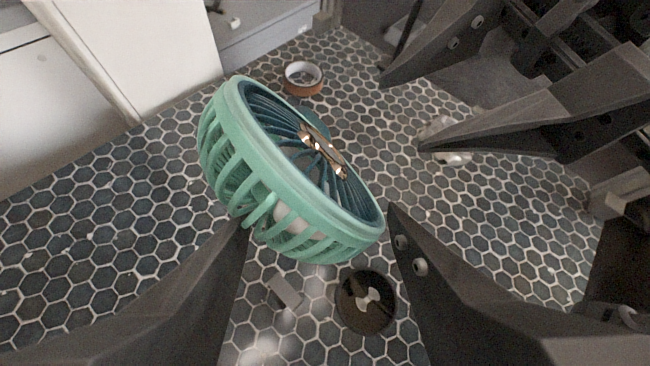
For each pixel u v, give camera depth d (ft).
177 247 1.301
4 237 1.228
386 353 1.199
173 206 1.395
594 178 5.211
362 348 1.196
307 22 3.746
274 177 0.252
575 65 0.398
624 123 0.336
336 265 1.356
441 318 0.266
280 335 1.181
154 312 0.222
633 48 0.304
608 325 0.172
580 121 0.392
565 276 1.485
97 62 1.357
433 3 7.648
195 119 1.675
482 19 0.453
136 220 1.338
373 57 2.192
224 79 1.868
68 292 1.158
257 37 3.214
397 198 1.587
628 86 0.303
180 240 1.319
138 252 1.269
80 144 1.968
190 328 0.246
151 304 0.229
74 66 1.643
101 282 1.191
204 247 0.298
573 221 1.667
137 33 1.397
